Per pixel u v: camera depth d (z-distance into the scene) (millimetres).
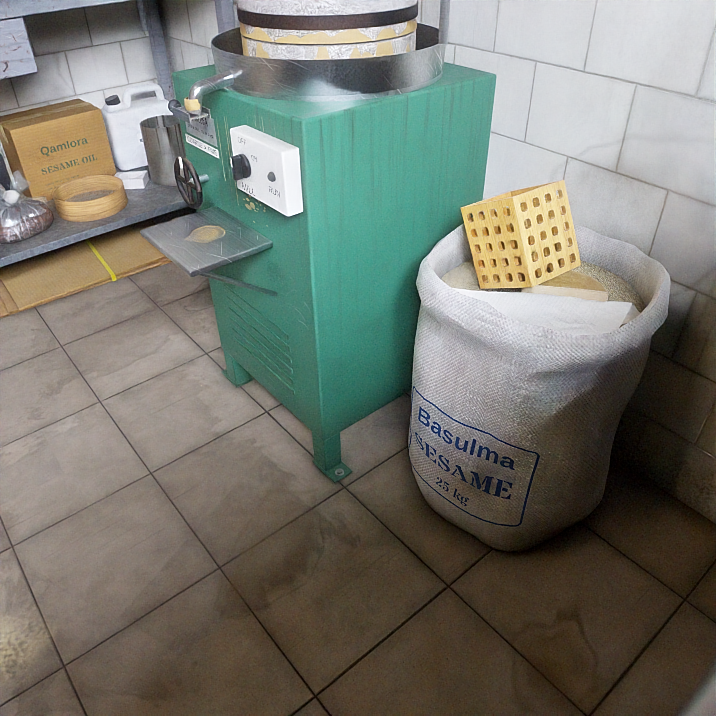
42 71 1976
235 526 1179
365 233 1007
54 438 1373
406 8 916
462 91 992
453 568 1099
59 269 1953
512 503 1016
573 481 974
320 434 1211
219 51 931
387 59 877
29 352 1634
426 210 1079
